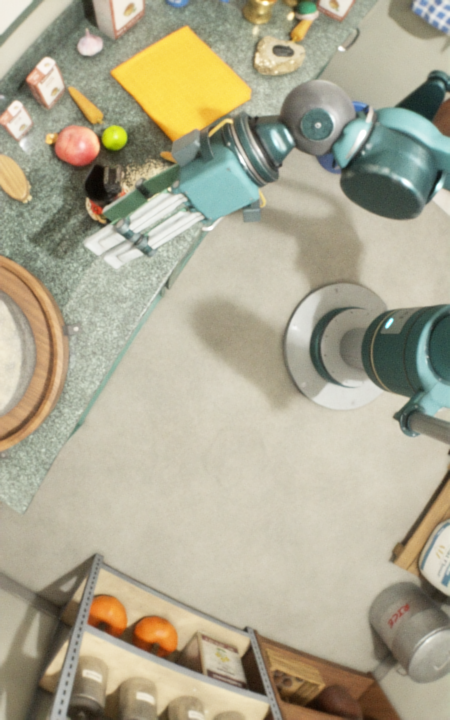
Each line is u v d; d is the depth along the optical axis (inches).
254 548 74.30
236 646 71.49
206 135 16.64
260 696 55.87
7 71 28.20
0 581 65.70
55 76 28.56
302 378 70.49
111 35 31.10
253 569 74.72
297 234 69.87
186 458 70.87
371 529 77.48
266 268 69.70
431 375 40.66
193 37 32.10
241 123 15.84
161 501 70.99
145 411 69.14
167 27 32.12
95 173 28.02
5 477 34.20
